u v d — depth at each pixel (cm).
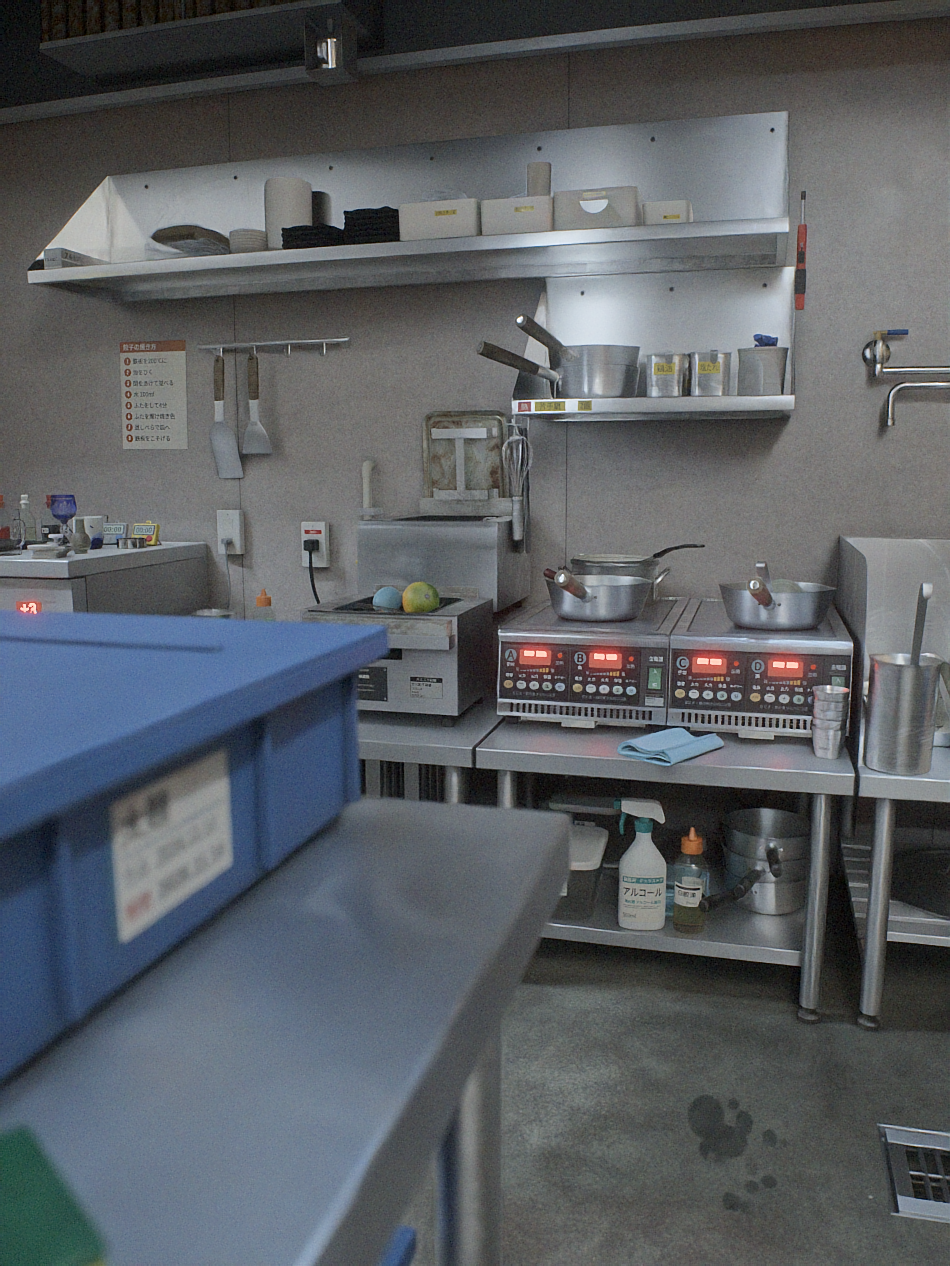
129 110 269.9
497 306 251.0
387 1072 32.5
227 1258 24.5
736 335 236.6
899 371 221.9
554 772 184.4
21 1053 31.4
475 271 251.0
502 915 44.2
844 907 230.4
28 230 283.6
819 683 185.2
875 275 226.7
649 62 232.8
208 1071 32.5
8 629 55.8
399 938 42.0
